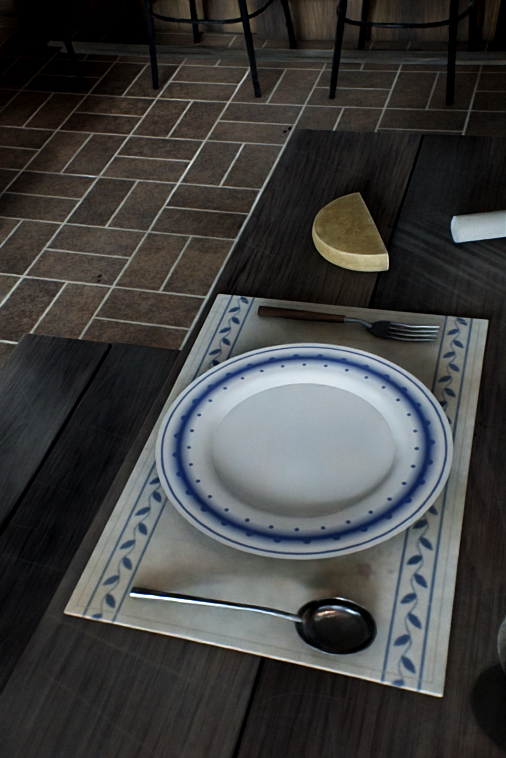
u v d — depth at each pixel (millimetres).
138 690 551
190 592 593
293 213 929
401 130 2386
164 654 567
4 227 2237
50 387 1178
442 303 794
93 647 576
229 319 803
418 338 750
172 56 2881
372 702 530
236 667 555
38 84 2833
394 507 606
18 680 566
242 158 2371
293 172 990
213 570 603
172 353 1203
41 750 532
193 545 621
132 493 662
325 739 517
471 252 845
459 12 2654
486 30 2681
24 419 1138
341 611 566
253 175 2301
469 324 763
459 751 505
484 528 611
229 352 769
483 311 780
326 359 724
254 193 2237
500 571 586
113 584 604
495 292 798
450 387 709
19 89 2819
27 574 958
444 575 582
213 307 818
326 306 802
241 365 729
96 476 1051
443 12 2667
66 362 1213
